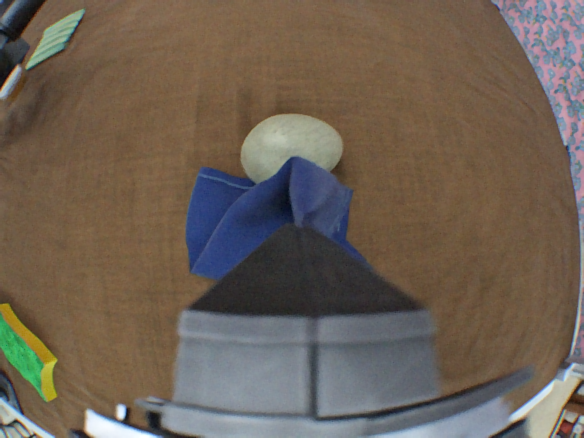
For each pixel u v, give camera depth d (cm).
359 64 25.0
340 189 19.9
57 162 21.3
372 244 22.5
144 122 22.6
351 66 24.9
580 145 24.2
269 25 25.1
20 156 20.8
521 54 29.8
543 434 96.8
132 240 21.0
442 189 23.7
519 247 23.8
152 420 5.2
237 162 22.6
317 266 7.5
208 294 5.5
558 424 92.1
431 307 22.1
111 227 21.0
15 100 21.7
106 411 18.0
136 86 23.1
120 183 21.6
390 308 5.1
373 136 23.9
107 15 24.6
